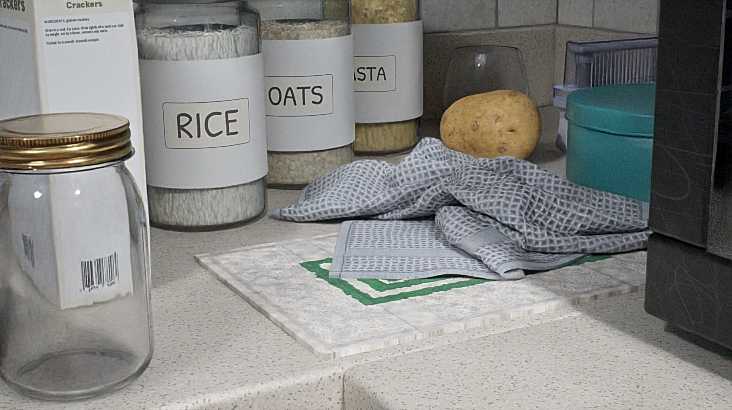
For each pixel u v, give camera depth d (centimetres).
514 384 57.2
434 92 131.3
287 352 61.9
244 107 84.6
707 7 55.1
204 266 77.0
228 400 56.9
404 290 70.7
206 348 62.7
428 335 63.7
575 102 97.0
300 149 97.3
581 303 69.0
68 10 65.6
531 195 78.3
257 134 86.5
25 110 68.3
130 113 69.0
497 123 103.3
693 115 56.9
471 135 104.9
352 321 65.4
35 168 52.5
